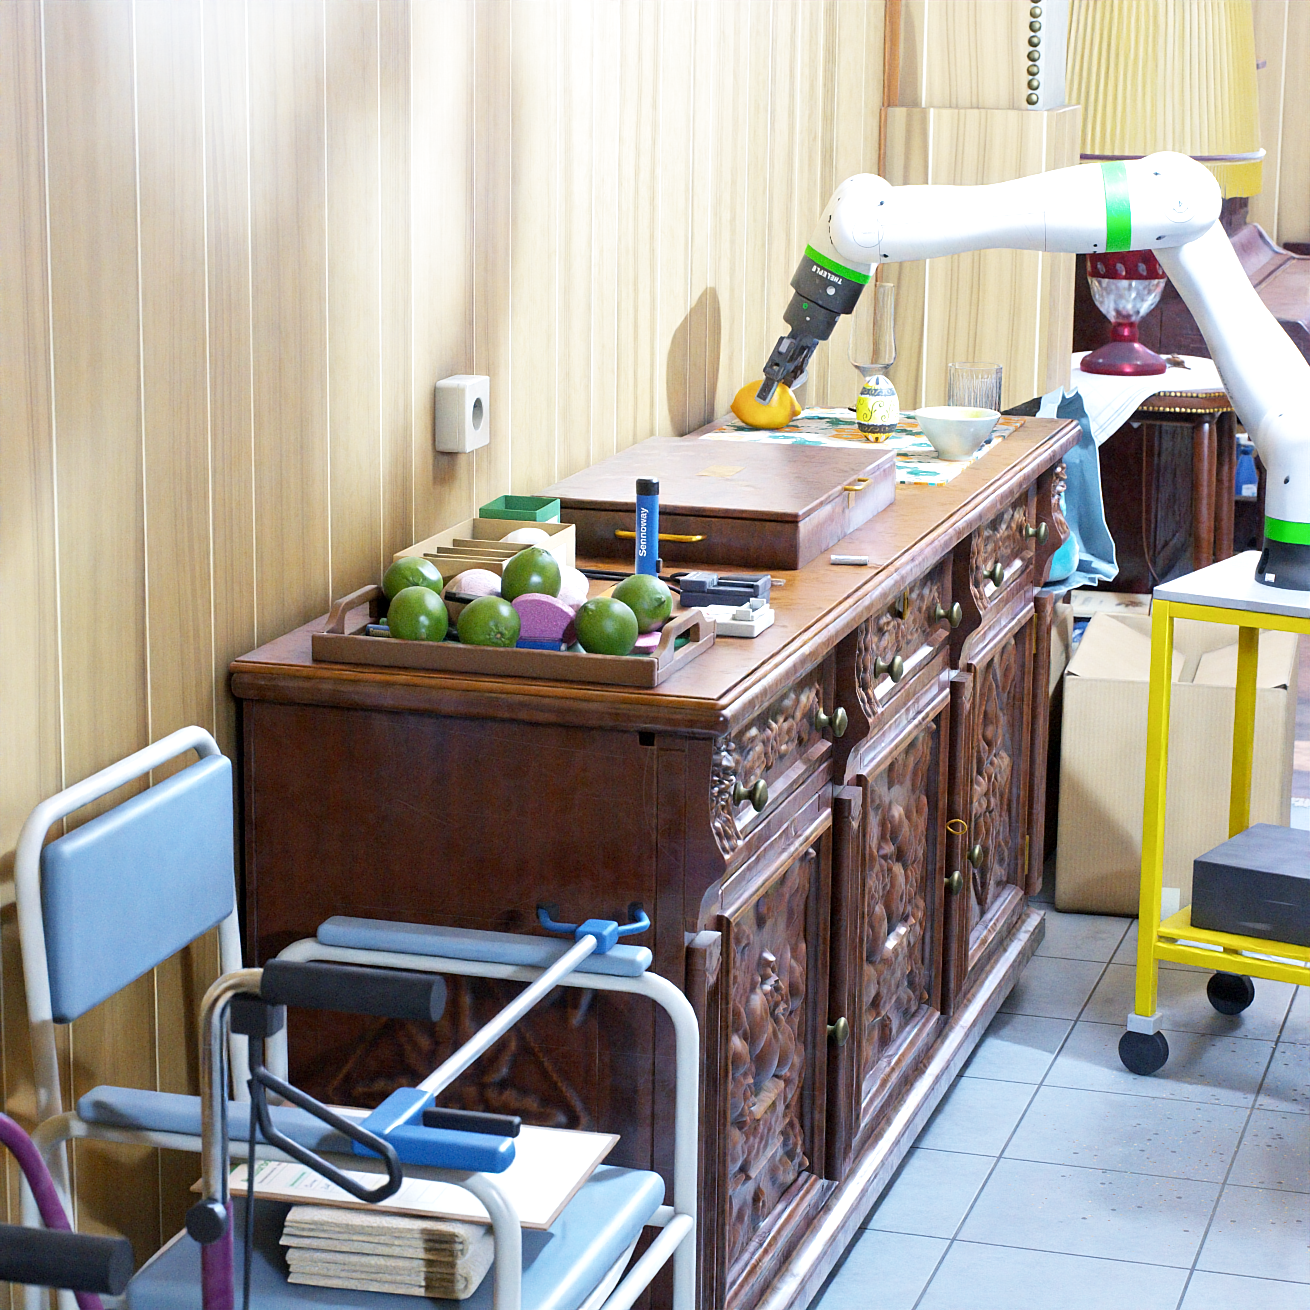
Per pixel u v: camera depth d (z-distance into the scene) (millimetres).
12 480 2874
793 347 4758
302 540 3507
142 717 3162
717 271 4973
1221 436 6908
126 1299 2835
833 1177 3938
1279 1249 4185
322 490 3550
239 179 3284
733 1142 3516
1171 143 6476
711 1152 3355
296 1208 2821
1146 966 4777
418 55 3726
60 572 2975
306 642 3402
